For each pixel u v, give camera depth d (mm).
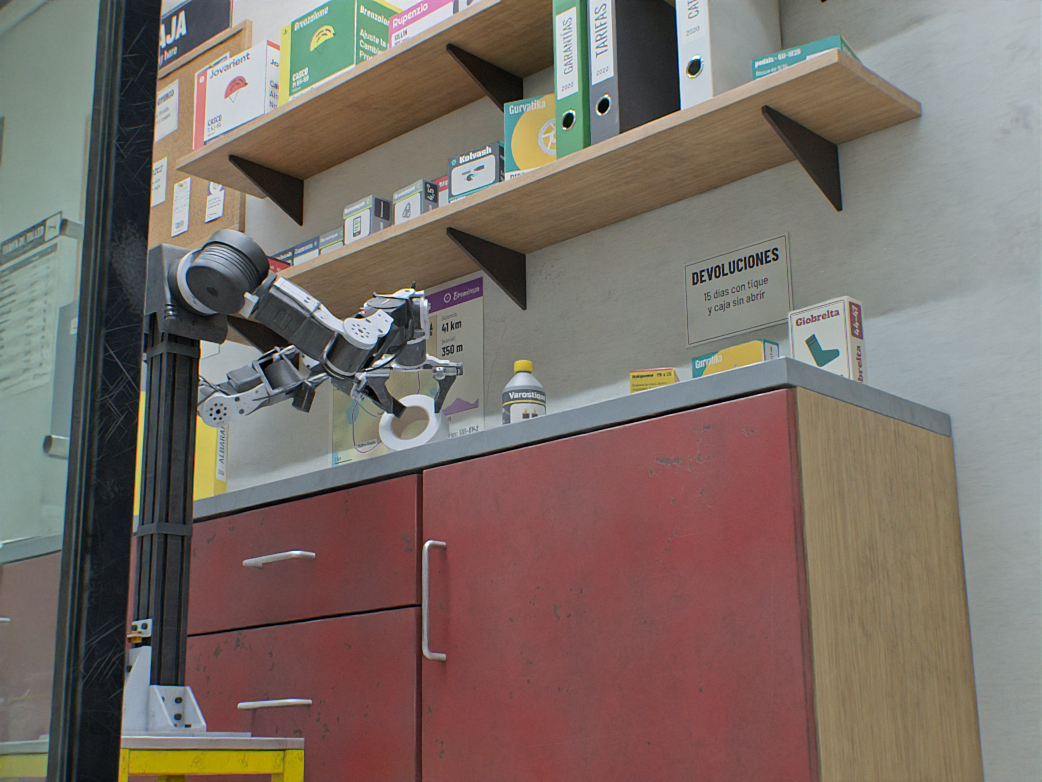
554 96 2486
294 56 2935
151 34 755
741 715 1682
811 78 2019
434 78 2764
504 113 2519
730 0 2223
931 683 1839
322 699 2216
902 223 2133
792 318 2072
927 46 2157
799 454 1714
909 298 2103
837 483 1760
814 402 1756
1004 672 1904
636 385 1925
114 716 666
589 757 1829
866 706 1713
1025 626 1895
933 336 2064
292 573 2323
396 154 3010
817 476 1729
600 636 1852
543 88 2731
